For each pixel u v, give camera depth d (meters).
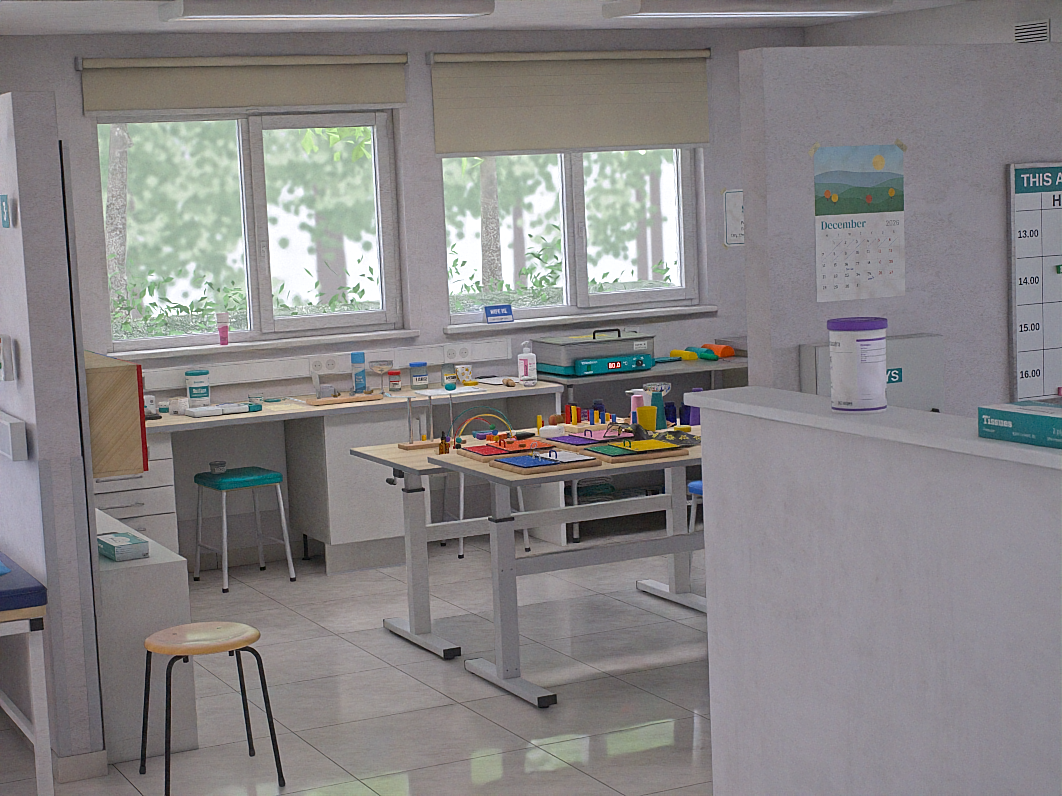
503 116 9.579
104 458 5.978
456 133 9.476
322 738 6.295
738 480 3.925
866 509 3.536
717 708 4.084
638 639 7.415
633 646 7.311
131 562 6.166
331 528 8.778
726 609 4.014
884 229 5.363
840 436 3.589
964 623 3.310
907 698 3.477
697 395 3.986
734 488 3.942
